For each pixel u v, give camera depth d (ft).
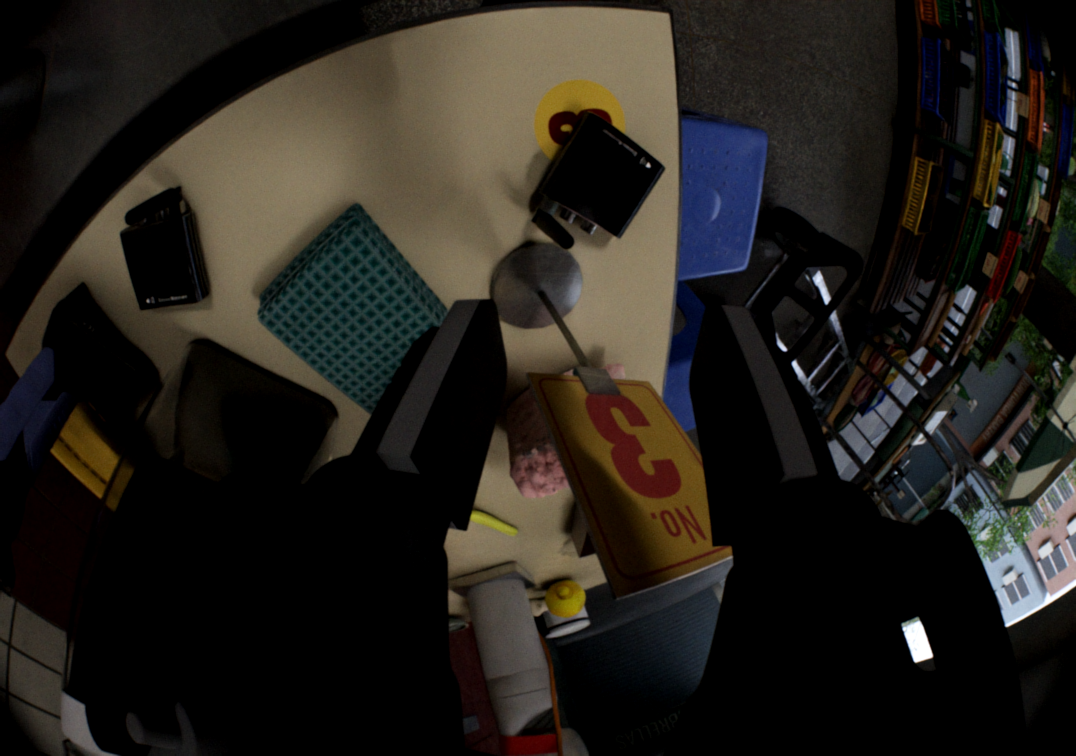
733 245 1.753
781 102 2.415
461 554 1.374
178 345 0.508
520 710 1.057
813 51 1.950
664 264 0.717
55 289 0.272
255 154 0.373
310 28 1.354
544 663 1.283
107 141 0.207
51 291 0.266
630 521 0.300
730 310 0.179
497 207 0.559
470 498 0.186
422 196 0.513
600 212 0.552
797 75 2.183
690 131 1.270
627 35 0.392
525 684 1.151
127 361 0.424
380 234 0.518
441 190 0.515
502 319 0.708
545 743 0.945
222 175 0.369
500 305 0.668
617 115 0.488
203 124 0.300
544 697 1.121
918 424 3.377
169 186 0.331
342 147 0.422
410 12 1.517
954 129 2.080
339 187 0.461
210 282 0.468
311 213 0.471
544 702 1.102
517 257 0.613
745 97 2.375
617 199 0.542
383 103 0.397
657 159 0.557
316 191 0.451
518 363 0.792
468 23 0.344
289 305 0.490
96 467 0.545
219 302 0.498
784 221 2.944
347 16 1.392
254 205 0.424
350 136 0.415
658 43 0.404
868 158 2.965
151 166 0.291
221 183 0.376
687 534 0.302
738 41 1.957
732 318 0.173
